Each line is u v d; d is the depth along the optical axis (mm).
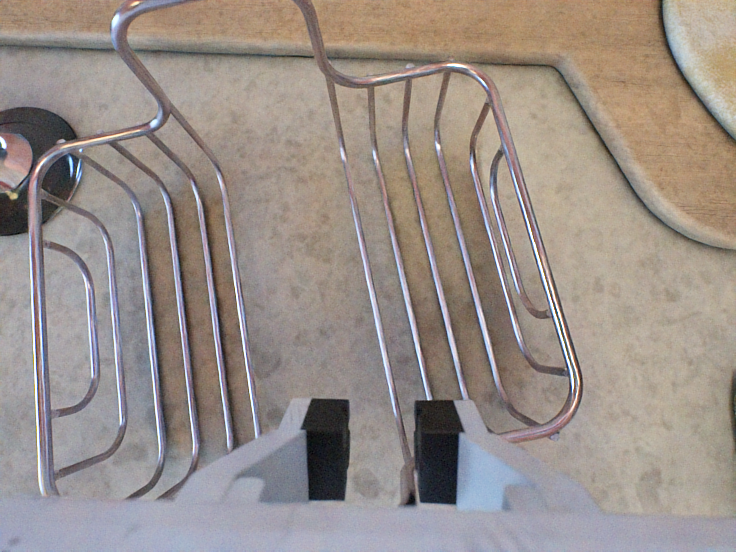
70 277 193
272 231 192
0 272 196
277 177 197
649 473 164
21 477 177
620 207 185
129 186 200
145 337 186
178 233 194
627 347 174
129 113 208
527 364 175
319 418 89
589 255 182
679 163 176
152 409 180
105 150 205
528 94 198
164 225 195
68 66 215
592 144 191
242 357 182
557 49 190
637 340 174
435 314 181
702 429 166
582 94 189
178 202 197
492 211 188
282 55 208
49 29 207
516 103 197
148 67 212
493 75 201
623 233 183
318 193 194
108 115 208
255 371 180
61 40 209
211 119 205
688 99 181
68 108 210
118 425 179
